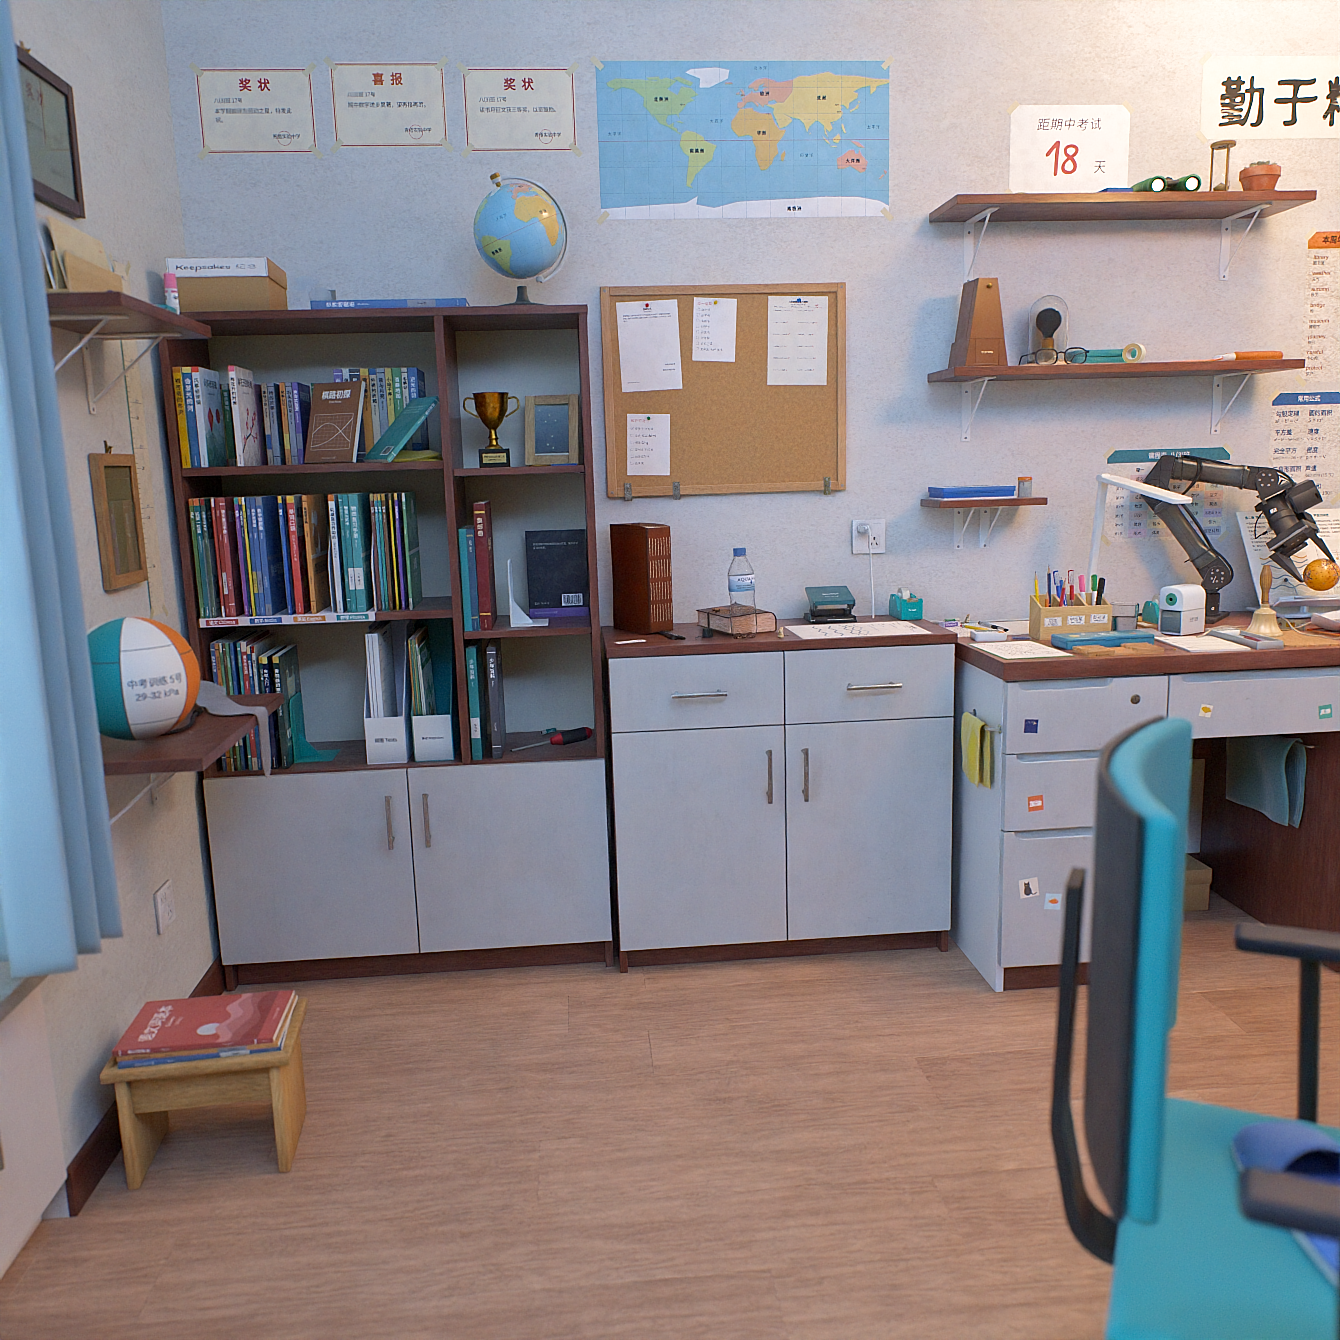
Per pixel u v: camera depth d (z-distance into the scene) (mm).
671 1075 2292
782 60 2766
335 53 2677
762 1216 1857
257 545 2552
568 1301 1681
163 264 2569
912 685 2675
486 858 2700
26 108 1907
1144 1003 973
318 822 2649
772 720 2660
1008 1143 2034
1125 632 2627
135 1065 1940
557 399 2753
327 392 2628
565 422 2757
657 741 2645
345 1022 2553
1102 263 2917
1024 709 2467
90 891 1668
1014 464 2989
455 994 2673
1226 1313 1031
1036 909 2552
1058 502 3017
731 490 2919
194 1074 1946
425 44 2691
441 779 2657
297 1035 2057
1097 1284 1684
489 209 2510
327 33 2668
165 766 1900
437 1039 2465
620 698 2619
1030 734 2478
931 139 2828
